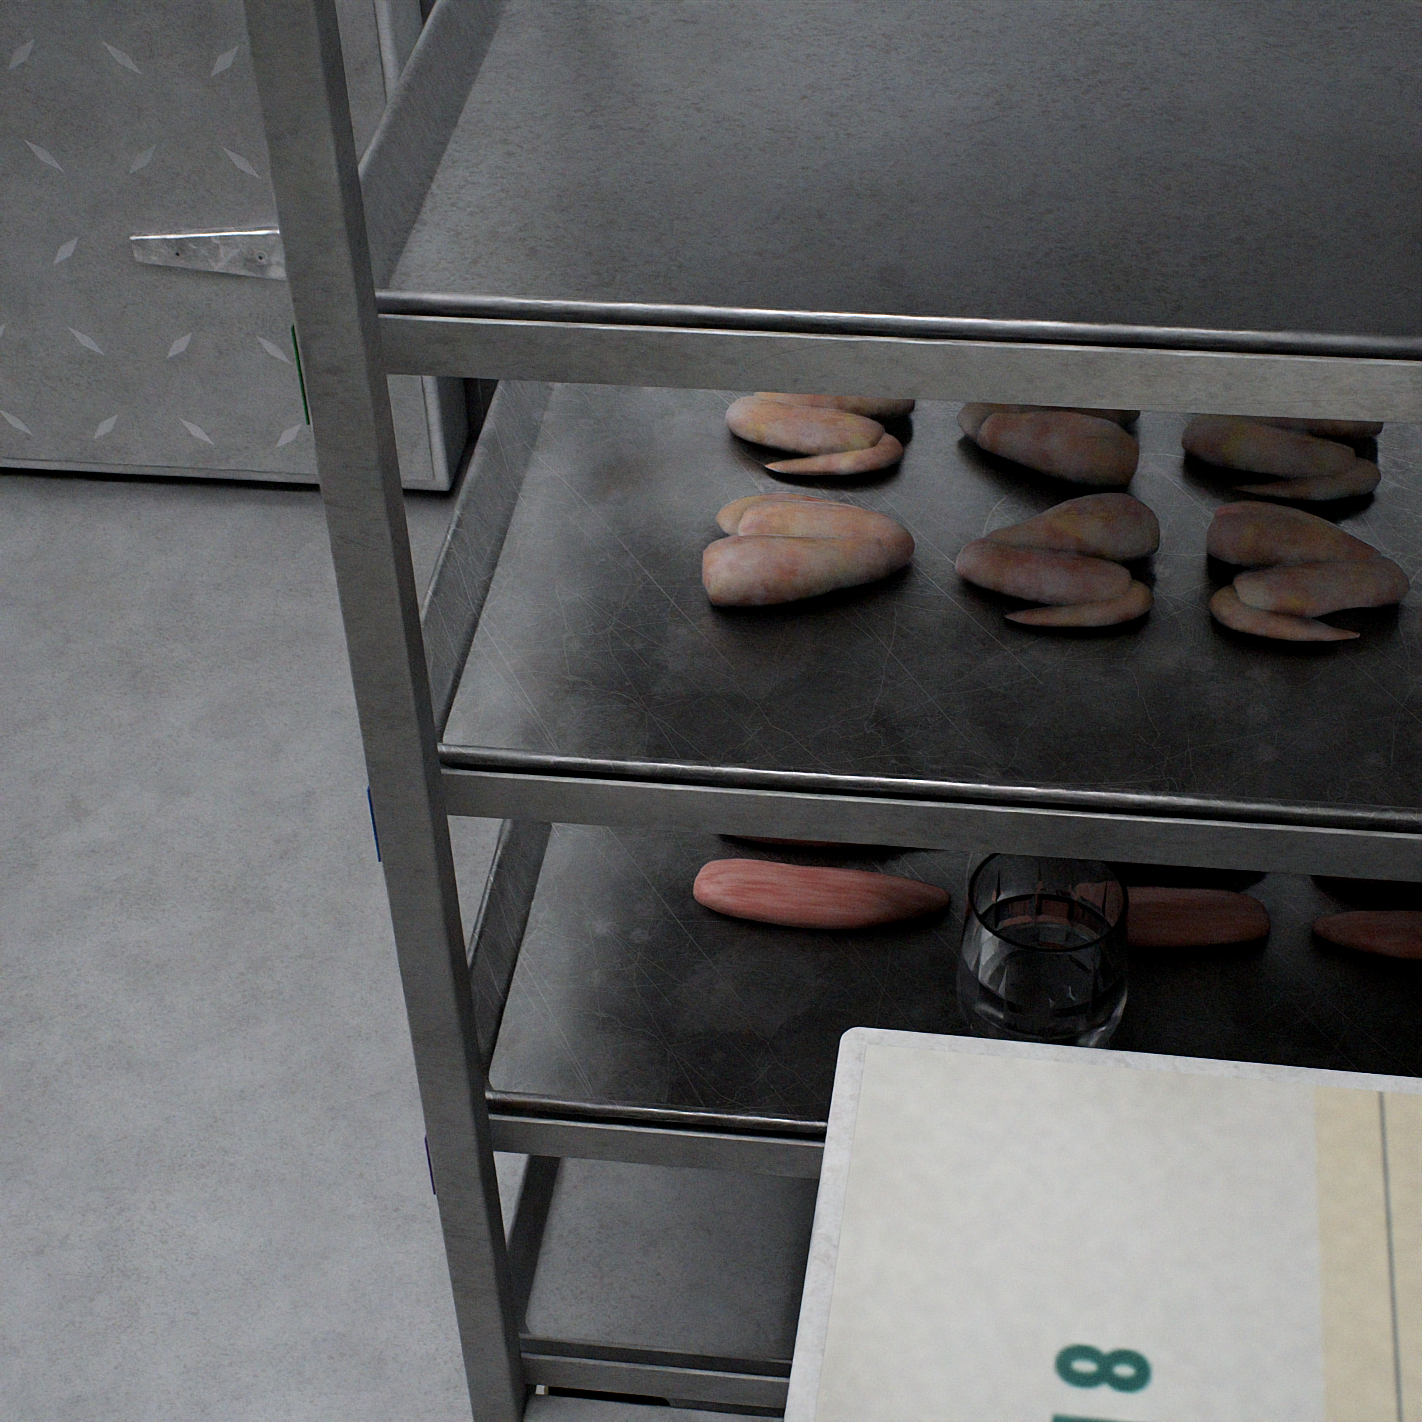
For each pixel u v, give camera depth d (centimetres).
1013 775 109.8
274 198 87.8
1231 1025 128.5
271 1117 172.8
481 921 132.3
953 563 121.0
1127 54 111.0
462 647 117.3
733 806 107.1
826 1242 86.3
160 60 198.9
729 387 93.2
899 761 110.7
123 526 223.7
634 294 97.6
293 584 216.7
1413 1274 84.5
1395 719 111.7
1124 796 105.2
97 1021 179.9
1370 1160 88.1
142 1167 170.0
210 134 202.7
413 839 107.6
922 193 102.6
